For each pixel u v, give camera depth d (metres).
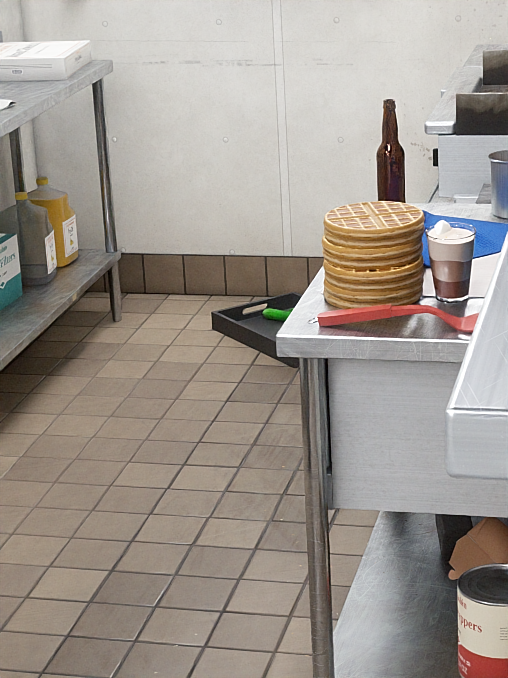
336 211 2.938
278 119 5.711
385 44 5.538
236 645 3.609
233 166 5.805
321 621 2.971
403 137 5.629
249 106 5.720
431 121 4.094
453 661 3.111
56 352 5.484
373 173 5.695
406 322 2.813
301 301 2.950
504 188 3.376
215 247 5.921
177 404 4.981
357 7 5.520
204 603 3.796
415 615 3.284
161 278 6.002
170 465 4.552
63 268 5.516
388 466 2.911
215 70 5.706
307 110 5.676
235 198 5.842
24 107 4.786
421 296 2.943
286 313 5.607
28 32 5.819
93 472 4.533
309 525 2.916
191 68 5.723
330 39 5.576
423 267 2.918
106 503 4.339
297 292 5.896
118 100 5.824
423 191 5.675
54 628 3.720
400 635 3.213
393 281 2.855
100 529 4.192
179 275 5.981
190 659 3.562
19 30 5.783
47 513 4.298
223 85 5.717
